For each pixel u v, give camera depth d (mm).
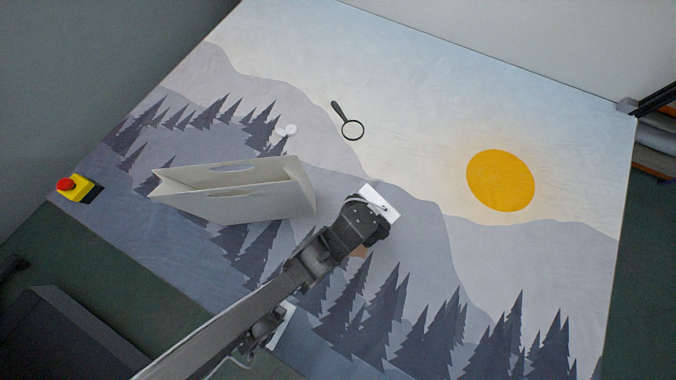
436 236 717
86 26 1429
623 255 1494
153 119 865
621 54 756
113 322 1384
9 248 1530
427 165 797
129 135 842
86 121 1639
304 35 1003
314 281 378
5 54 1217
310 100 889
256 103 886
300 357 615
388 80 919
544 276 678
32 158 1483
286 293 346
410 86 909
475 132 839
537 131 839
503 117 859
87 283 1456
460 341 625
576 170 788
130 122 861
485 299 658
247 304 313
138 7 1606
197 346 263
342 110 873
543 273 680
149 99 895
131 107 1848
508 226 726
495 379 597
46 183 1600
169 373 239
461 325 637
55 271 1481
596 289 665
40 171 1545
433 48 974
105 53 1563
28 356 1227
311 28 1016
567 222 729
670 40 679
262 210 629
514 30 843
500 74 926
